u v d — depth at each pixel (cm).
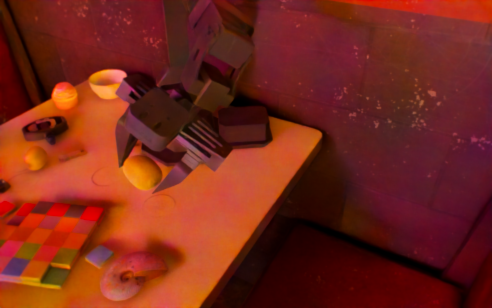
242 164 88.2
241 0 93.2
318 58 91.3
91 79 112.4
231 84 47.1
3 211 75.6
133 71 123.3
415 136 89.6
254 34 96.1
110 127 100.4
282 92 100.7
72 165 88.2
